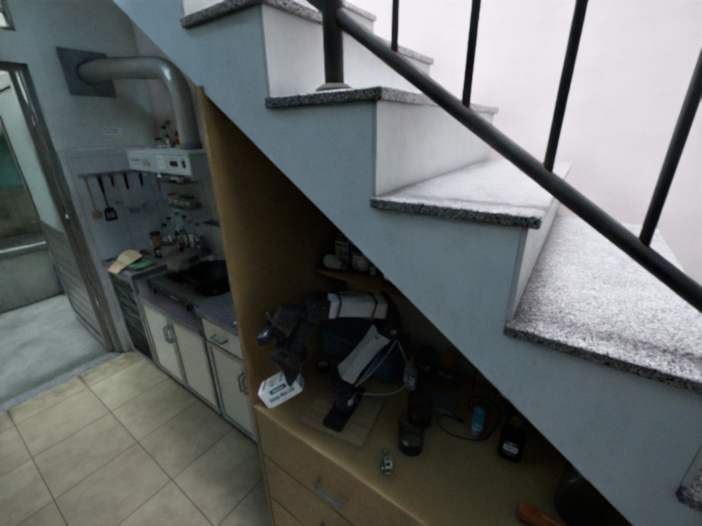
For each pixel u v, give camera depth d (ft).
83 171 7.468
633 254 1.415
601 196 3.570
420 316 4.275
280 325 2.985
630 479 1.606
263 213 3.298
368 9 4.405
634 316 1.738
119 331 8.790
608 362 1.464
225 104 2.464
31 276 11.590
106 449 6.255
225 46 2.276
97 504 5.327
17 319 10.762
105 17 7.273
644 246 1.392
